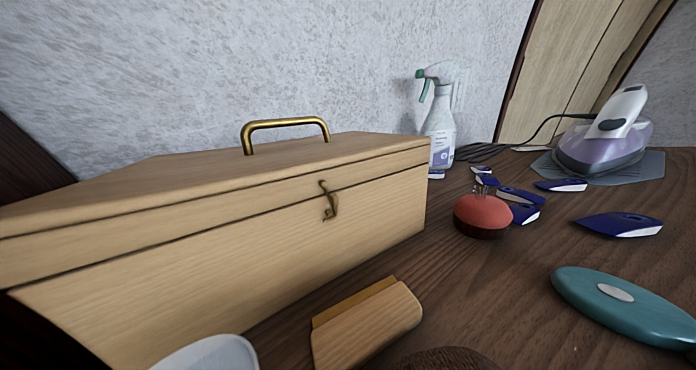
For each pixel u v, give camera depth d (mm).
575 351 134
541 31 760
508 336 139
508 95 747
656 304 148
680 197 286
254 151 208
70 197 106
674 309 146
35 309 100
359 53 372
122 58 231
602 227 223
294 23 302
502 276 181
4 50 207
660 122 1538
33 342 161
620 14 1213
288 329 153
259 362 137
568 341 138
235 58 275
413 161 197
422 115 528
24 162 198
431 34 461
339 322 145
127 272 108
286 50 304
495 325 145
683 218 248
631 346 138
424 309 157
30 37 209
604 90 1626
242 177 120
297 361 134
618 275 182
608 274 167
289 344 143
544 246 212
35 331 163
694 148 437
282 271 155
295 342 144
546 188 317
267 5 280
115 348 118
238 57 276
